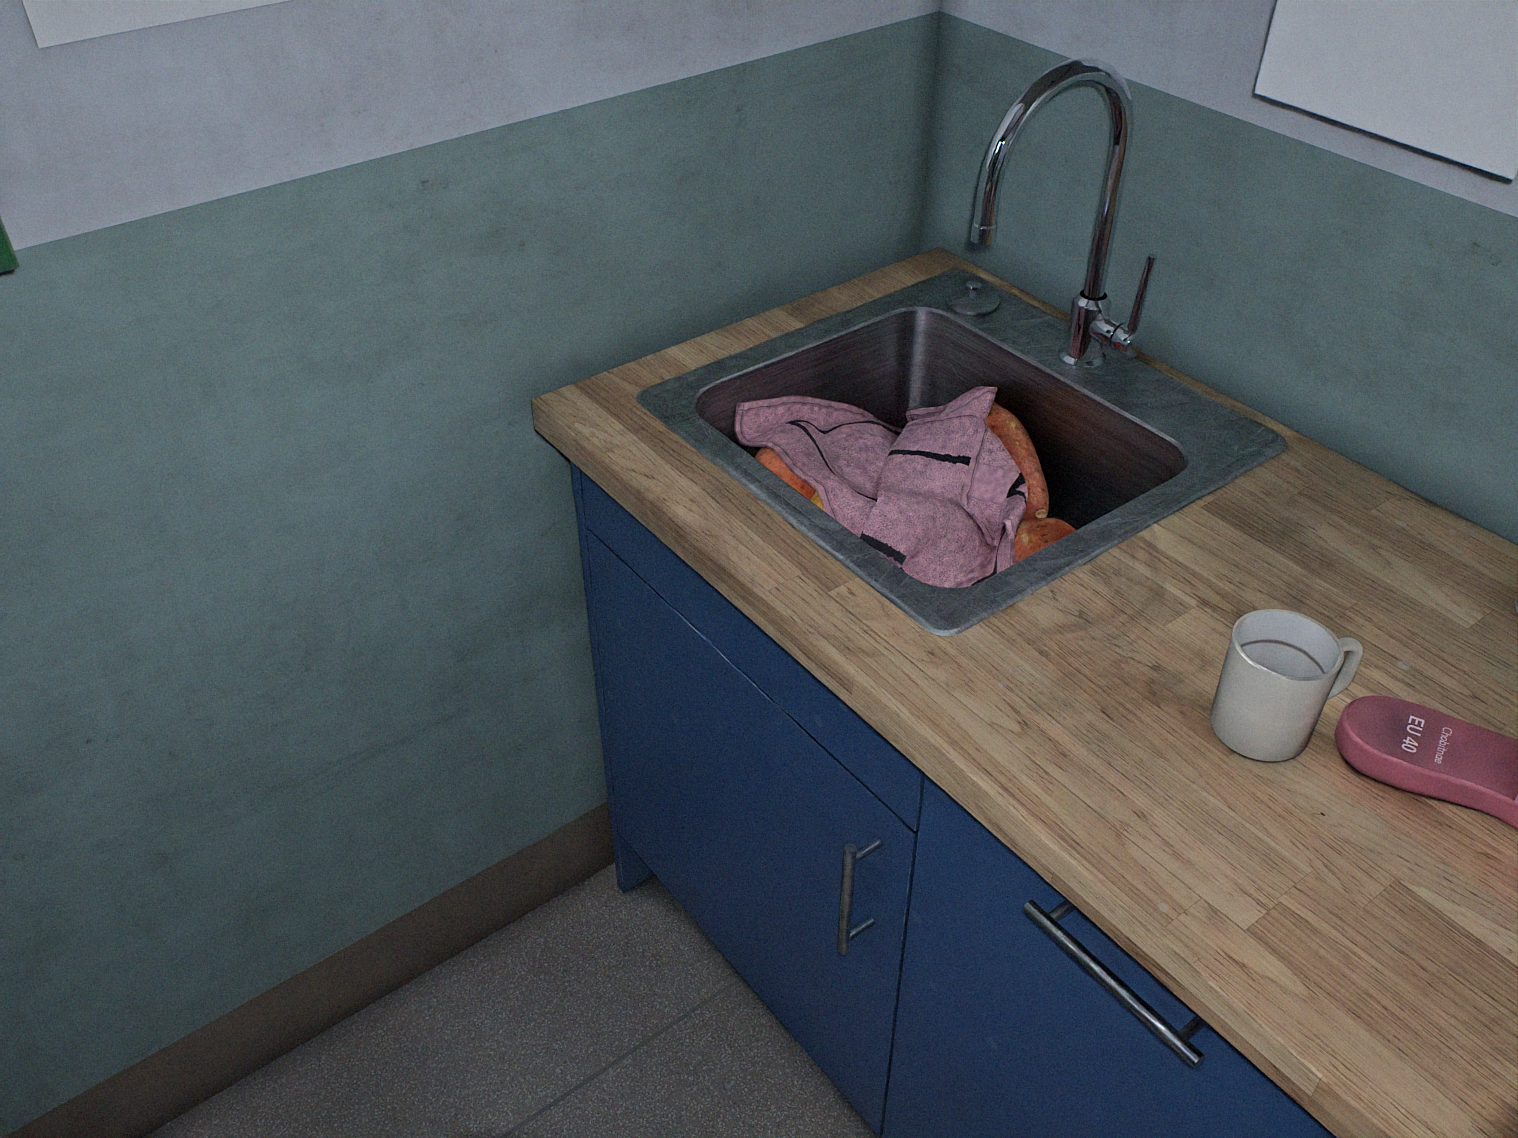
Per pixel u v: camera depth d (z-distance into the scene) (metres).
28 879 1.444
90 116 1.095
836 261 1.715
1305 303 1.356
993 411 1.538
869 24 1.547
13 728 1.339
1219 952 0.924
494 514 1.580
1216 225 1.406
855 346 1.607
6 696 1.316
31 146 1.081
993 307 1.618
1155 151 1.431
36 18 1.036
